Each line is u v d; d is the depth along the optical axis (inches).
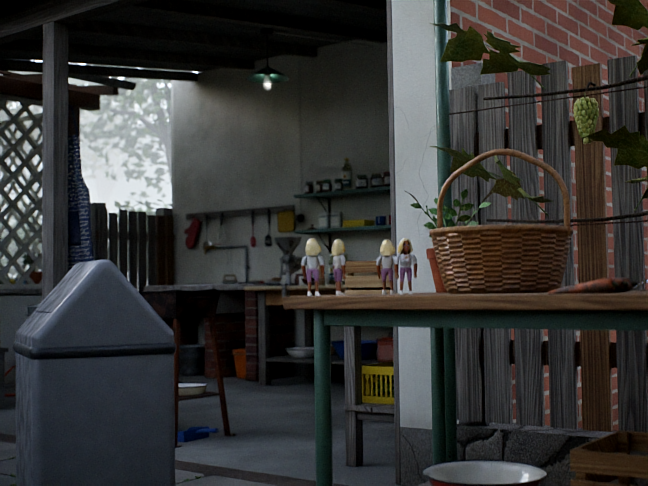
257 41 286.41
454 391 120.85
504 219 116.05
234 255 330.90
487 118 124.24
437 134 122.88
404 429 132.82
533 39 153.19
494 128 123.56
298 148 314.57
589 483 74.61
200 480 143.94
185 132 348.08
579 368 163.04
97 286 92.72
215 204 337.39
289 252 275.79
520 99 121.38
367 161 297.09
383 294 90.27
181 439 181.09
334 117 305.69
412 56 133.99
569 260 116.60
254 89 327.61
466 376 124.94
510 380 121.26
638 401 110.69
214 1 228.45
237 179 331.18
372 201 295.43
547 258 81.36
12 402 247.66
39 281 314.66
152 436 94.38
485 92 124.54
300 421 206.61
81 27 231.73
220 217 333.04
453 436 120.38
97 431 91.93
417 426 131.53
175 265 349.07
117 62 309.83
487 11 139.89
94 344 92.27
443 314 77.45
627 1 100.04
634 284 72.73
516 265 80.00
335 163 304.85
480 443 123.24
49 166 193.76
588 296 67.92
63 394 90.65
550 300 69.72
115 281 93.56
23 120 339.27
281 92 319.96
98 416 92.06
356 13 264.22
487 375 123.04
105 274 93.14
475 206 125.06
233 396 255.85
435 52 123.45
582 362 115.12
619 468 73.16
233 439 183.35
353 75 301.52
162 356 95.31
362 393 157.92
